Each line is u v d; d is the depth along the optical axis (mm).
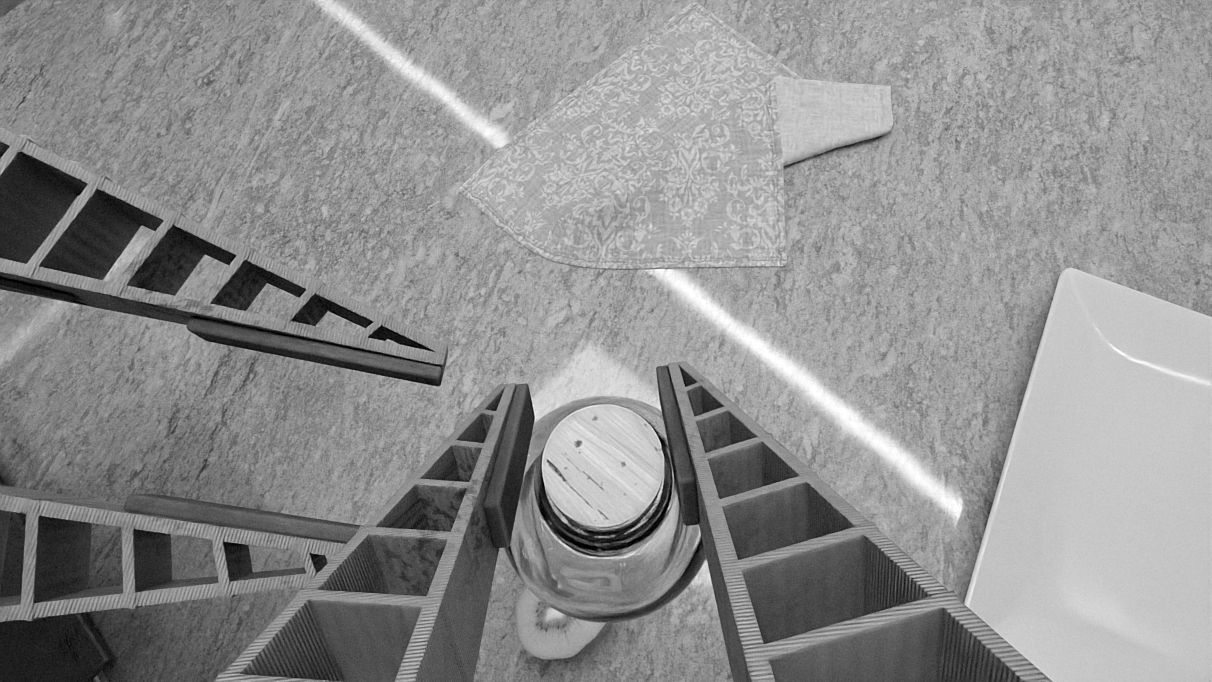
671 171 467
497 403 97
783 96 500
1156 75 479
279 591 404
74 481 443
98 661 373
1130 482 375
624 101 513
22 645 380
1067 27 502
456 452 84
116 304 80
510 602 389
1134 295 399
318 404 446
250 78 561
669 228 468
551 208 482
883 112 481
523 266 470
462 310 462
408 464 425
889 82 499
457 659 57
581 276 463
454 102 531
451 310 463
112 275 501
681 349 437
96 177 77
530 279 466
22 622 385
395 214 497
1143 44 490
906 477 394
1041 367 389
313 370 456
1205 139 457
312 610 58
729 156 474
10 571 397
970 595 347
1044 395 386
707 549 67
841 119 481
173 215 79
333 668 60
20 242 81
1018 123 475
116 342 479
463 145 514
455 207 494
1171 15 497
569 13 554
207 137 542
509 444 83
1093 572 360
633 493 75
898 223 455
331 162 520
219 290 79
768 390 421
